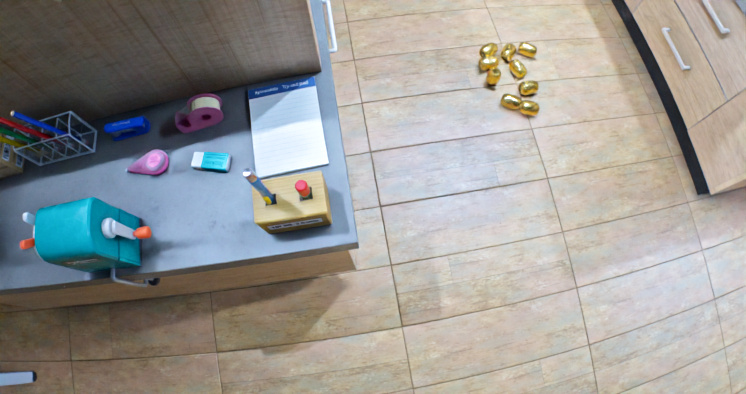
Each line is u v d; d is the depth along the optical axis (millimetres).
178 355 1006
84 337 1008
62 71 465
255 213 484
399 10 1354
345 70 1275
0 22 347
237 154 575
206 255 529
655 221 1122
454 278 1076
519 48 1274
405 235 1113
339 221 545
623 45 1329
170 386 977
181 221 544
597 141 1204
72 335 1008
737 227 1113
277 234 539
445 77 1268
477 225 1121
